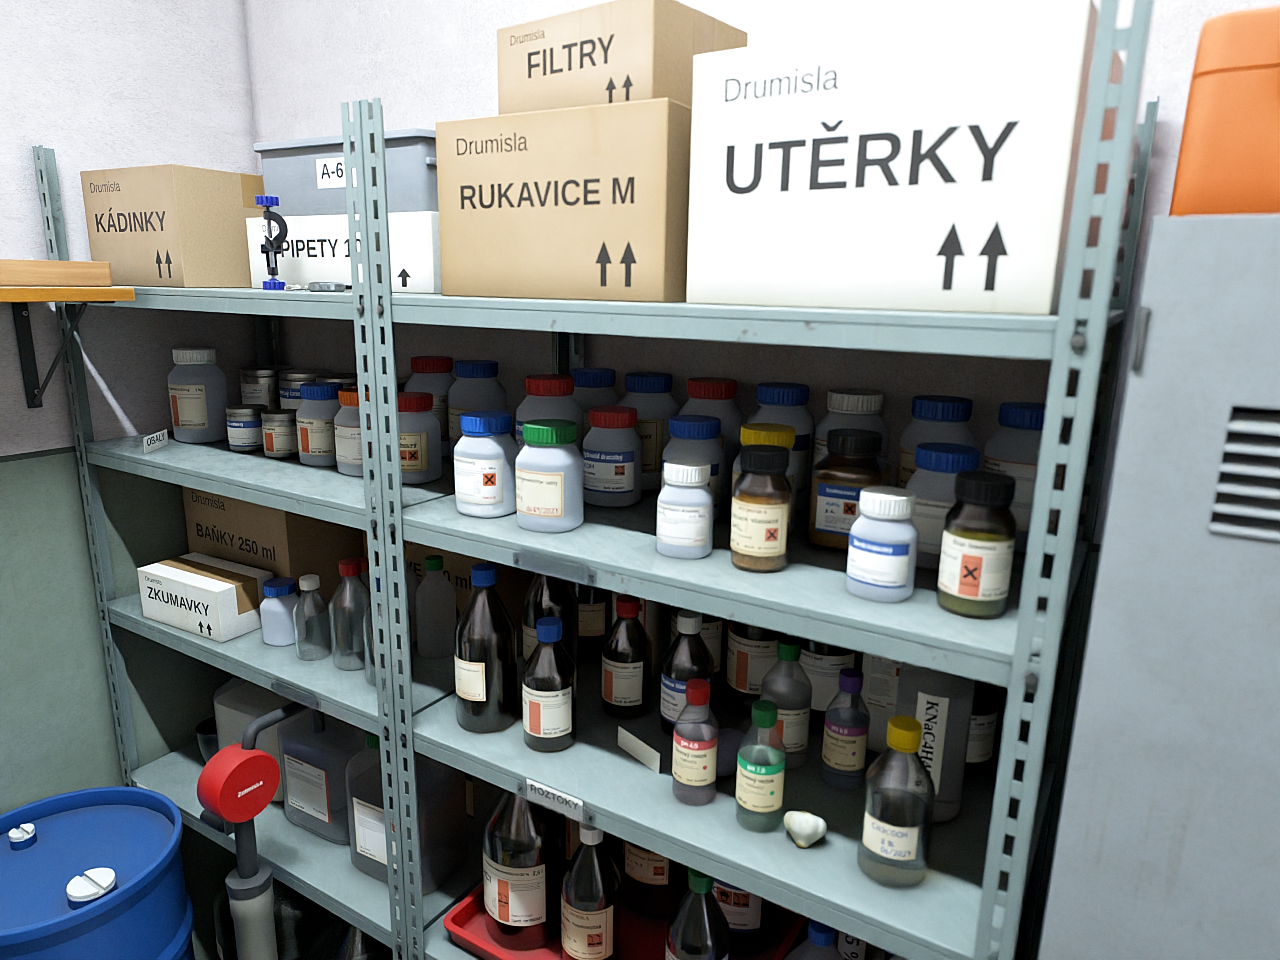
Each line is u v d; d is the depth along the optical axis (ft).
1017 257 2.461
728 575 3.118
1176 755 2.300
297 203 4.609
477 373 4.787
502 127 3.369
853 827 3.396
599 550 3.381
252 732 4.561
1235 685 2.195
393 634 3.991
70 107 5.084
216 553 5.650
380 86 5.372
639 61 3.138
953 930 2.861
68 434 5.324
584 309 3.071
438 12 5.017
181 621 5.150
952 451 3.148
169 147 5.608
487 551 3.569
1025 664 2.473
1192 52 3.181
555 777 3.701
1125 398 2.260
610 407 4.094
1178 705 2.274
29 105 4.904
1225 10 3.107
